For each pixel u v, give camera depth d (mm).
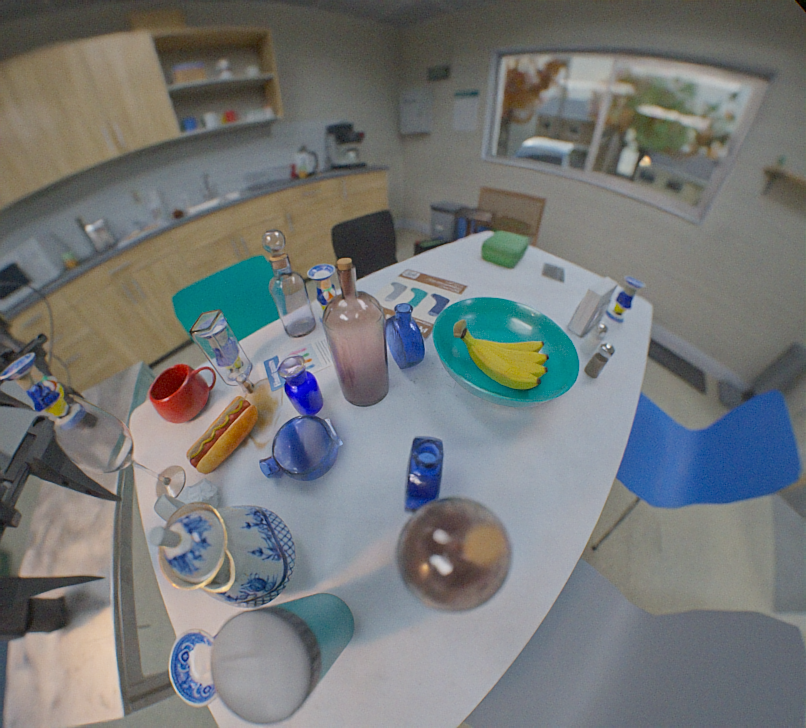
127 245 1022
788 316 789
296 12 1004
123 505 352
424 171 2533
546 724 244
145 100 761
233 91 1188
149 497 317
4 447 755
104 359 1210
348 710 163
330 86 1595
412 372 500
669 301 1474
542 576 256
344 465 377
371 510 331
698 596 556
